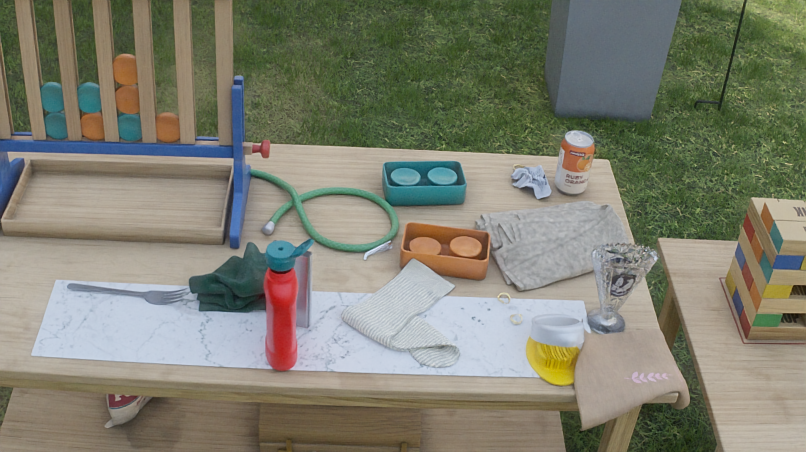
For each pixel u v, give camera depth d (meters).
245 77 3.472
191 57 1.709
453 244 1.808
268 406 1.996
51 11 3.802
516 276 1.788
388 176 1.998
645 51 3.245
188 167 1.950
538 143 3.271
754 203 1.978
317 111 3.329
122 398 1.995
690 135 3.386
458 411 2.147
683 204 3.069
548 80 3.520
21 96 3.304
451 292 1.765
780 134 3.384
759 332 1.973
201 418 2.079
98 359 1.578
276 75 3.494
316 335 1.659
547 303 1.757
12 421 2.020
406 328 1.675
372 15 3.898
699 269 2.151
